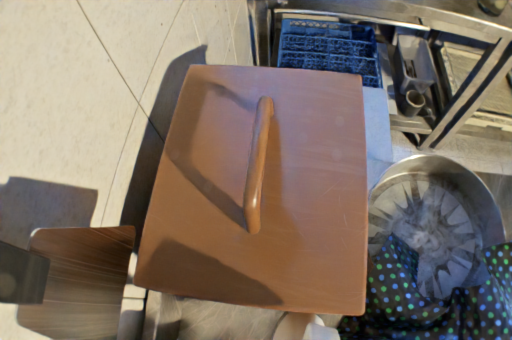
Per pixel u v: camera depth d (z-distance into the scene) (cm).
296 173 28.2
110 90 25.1
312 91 32.1
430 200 47.5
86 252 15.0
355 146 29.2
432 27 79.5
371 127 93.3
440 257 43.5
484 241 43.0
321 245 25.4
